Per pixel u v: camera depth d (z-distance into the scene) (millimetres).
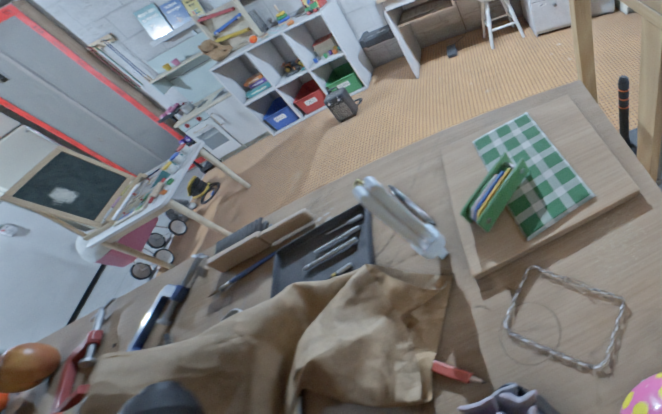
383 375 205
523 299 296
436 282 288
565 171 392
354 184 357
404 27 1873
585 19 578
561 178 384
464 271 306
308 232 282
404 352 228
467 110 1758
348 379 172
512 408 165
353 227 313
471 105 1790
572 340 275
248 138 1351
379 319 231
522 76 2009
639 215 376
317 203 328
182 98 928
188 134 945
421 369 223
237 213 1032
